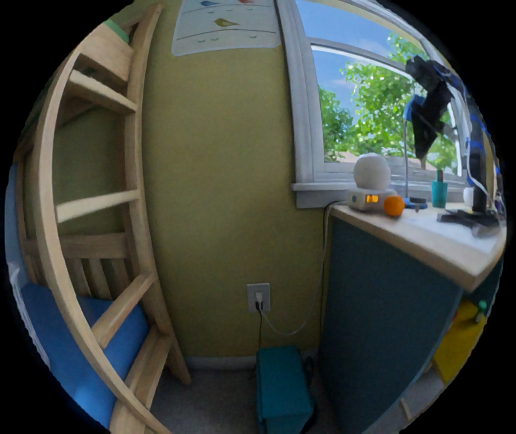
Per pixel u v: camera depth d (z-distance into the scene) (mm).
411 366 233
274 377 488
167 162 635
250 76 585
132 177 523
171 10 465
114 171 625
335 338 625
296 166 646
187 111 601
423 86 245
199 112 605
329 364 656
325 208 663
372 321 408
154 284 598
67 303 219
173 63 552
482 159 233
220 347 808
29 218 618
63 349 295
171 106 592
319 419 509
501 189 254
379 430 326
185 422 504
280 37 547
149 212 667
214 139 628
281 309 776
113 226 669
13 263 185
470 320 304
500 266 243
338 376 558
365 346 423
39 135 153
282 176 666
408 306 287
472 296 460
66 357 272
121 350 432
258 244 712
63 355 272
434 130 288
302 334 813
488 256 149
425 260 244
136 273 624
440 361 253
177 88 578
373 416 280
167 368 803
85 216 651
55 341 304
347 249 558
